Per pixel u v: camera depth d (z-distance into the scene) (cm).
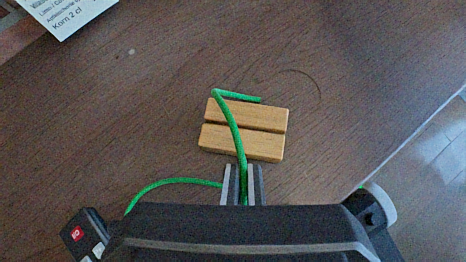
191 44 29.0
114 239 9.0
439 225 91.3
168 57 28.8
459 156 98.1
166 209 9.9
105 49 30.5
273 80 26.5
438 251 88.6
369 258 8.1
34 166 26.9
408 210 94.9
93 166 26.0
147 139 26.2
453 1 27.1
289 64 26.8
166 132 26.1
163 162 25.3
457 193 93.9
